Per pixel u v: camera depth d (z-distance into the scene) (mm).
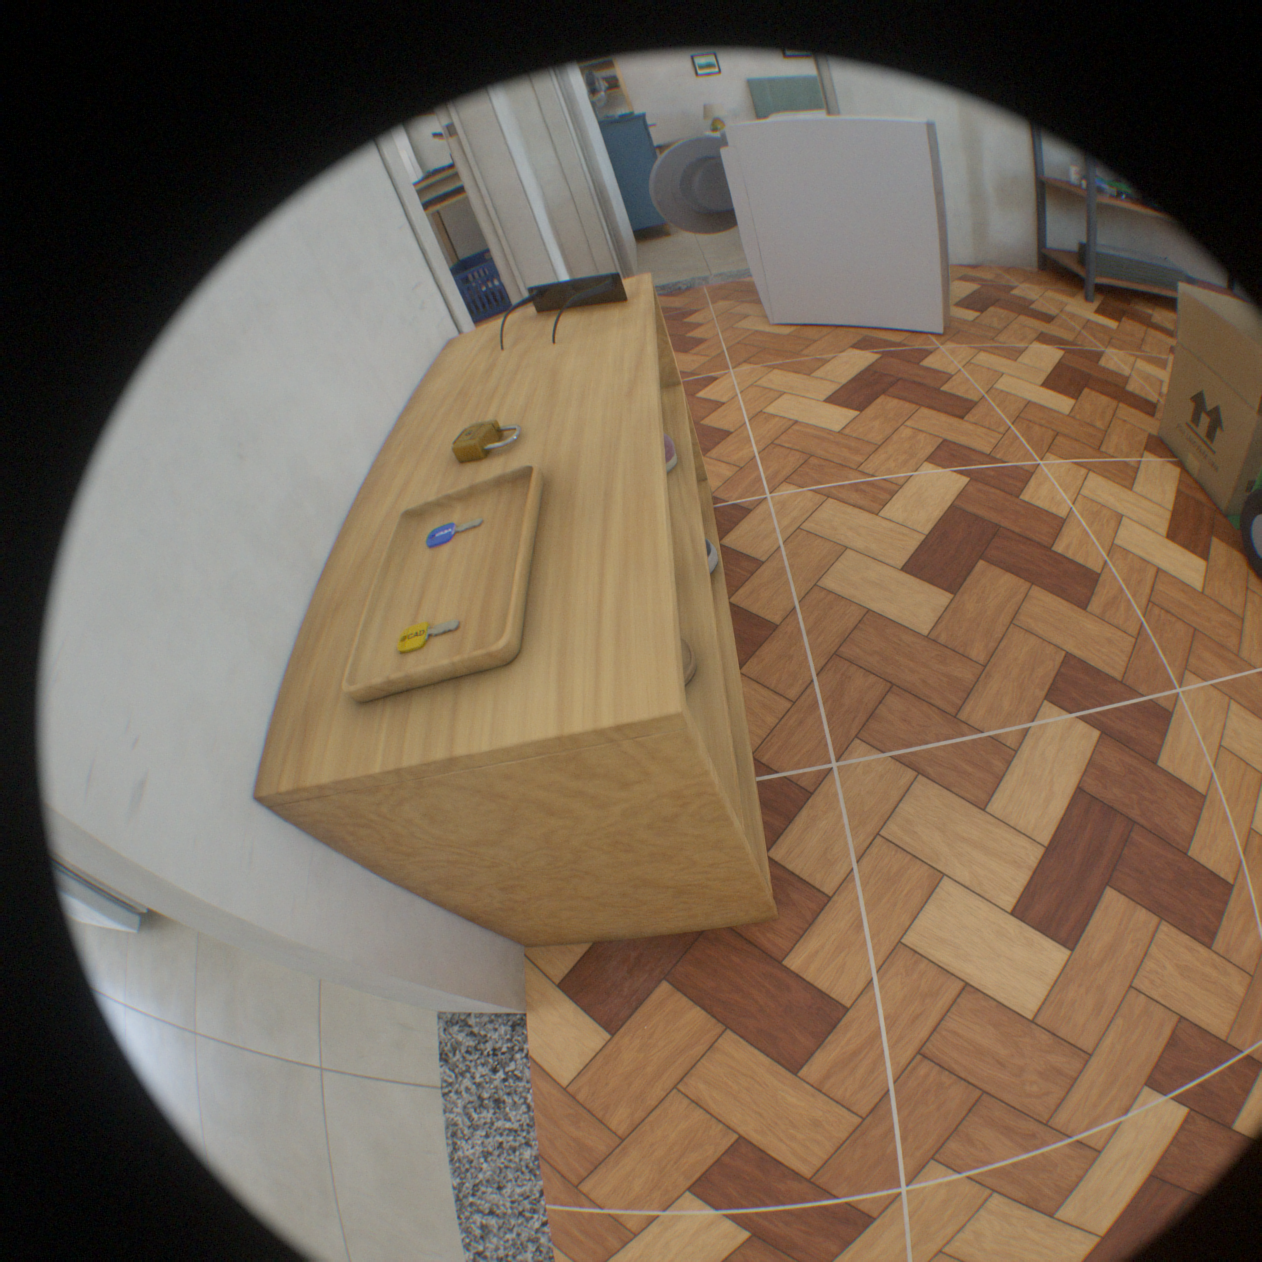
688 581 688
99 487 212
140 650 270
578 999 746
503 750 351
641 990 740
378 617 425
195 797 314
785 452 1224
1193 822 686
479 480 468
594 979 757
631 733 349
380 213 538
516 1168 626
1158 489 1012
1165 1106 500
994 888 719
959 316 1507
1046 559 964
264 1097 697
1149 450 1079
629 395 530
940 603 956
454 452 520
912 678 896
